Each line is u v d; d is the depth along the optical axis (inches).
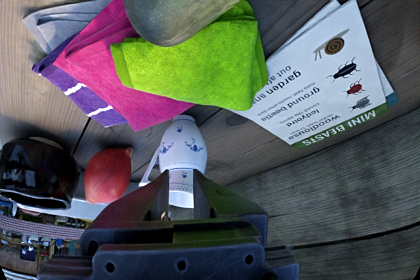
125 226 2.60
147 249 2.17
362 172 12.54
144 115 8.51
